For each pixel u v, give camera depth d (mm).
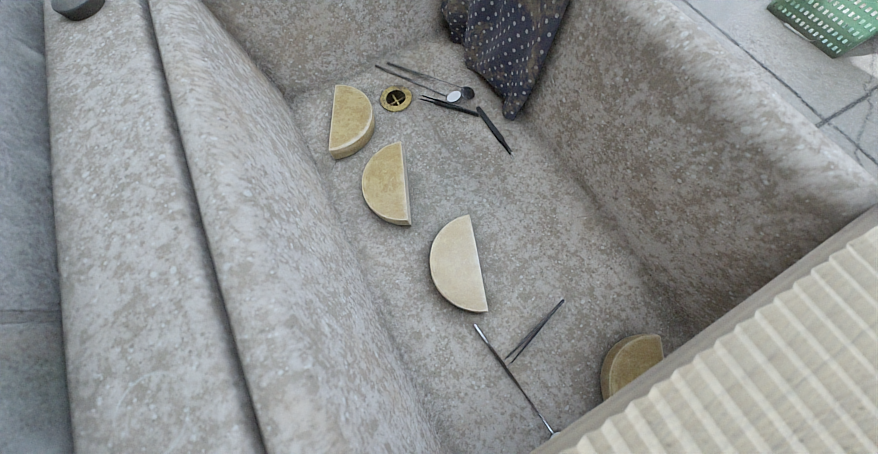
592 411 155
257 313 184
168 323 185
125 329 185
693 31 234
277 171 302
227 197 213
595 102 334
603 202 404
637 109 290
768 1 1164
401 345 380
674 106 256
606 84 309
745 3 1168
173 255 200
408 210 420
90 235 209
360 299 340
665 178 298
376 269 415
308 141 488
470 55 489
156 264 198
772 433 134
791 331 147
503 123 477
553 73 374
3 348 164
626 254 400
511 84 434
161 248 202
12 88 239
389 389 282
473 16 429
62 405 176
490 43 446
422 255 417
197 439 163
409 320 391
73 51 273
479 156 461
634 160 323
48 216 219
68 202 219
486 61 458
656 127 281
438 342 380
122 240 206
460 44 537
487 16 421
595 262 399
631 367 333
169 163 225
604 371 345
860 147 942
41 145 239
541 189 438
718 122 230
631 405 143
